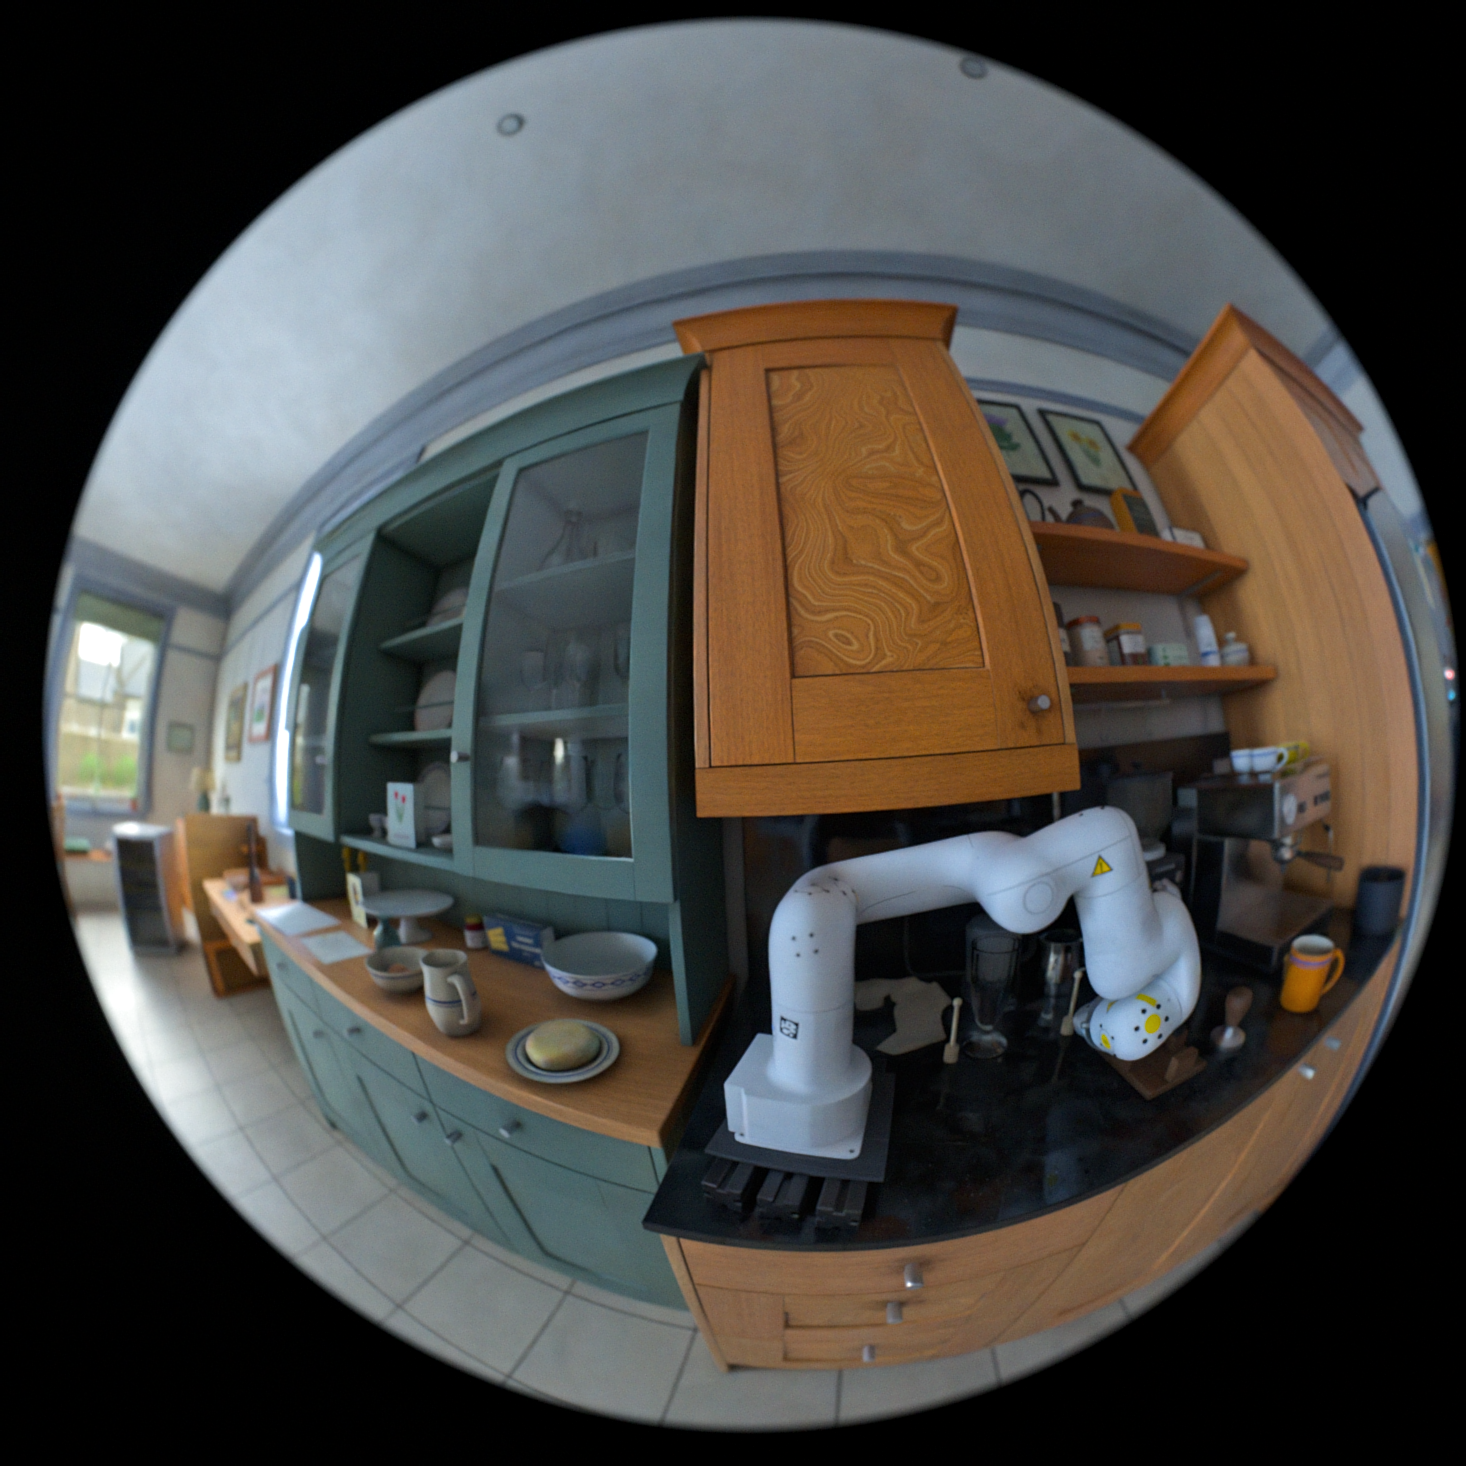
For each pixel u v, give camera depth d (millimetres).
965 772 488
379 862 1020
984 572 516
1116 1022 230
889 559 549
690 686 700
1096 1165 147
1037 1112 262
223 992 632
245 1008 684
